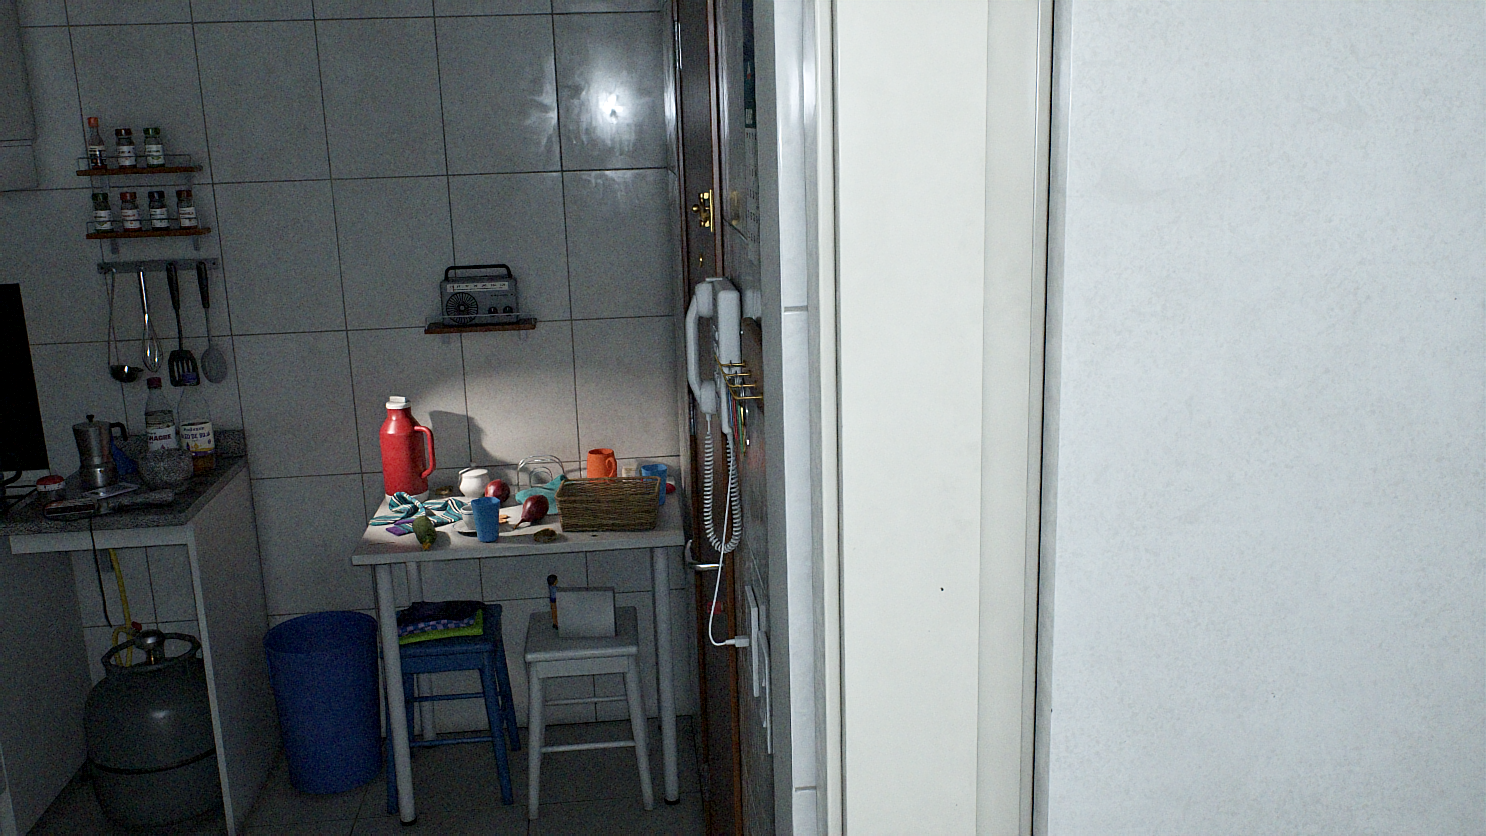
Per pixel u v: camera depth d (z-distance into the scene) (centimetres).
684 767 357.7
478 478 351.8
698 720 340.4
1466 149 88.2
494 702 336.1
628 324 358.8
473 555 313.0
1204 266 88.3
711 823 303.6
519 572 372.5
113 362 347.5
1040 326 93.1
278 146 338.7
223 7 329.5
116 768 323.7
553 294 354.8
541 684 328.4
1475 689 98.2
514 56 339.2
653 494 319.5
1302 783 98.7
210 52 331.7
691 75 233.0
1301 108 86.4
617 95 344.1
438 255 349.3
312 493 361.1
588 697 359.3
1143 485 91.6
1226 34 84.7
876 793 98.8
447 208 346.6
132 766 323.1
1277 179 87.3
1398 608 95.9
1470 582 96.0
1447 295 90.5
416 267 349.4
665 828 327.5
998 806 101.5
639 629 380.2
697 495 285.9
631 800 341.4
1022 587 97.3
